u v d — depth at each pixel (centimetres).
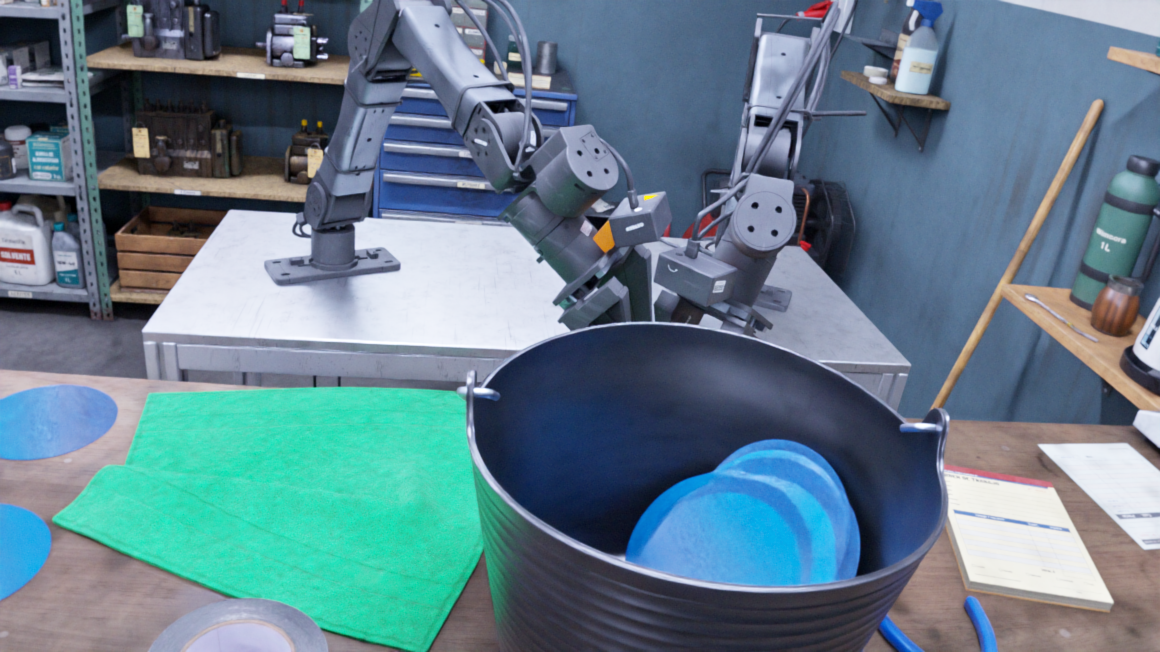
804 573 65.7
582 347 72.5
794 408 73.6
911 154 253.9
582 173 81.5
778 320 129.6
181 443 87.4
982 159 216.5
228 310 111.2
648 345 75.0
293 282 120.8
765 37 103.0
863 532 67.1
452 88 91.8
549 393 71.3
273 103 319.6
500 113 90.3
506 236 148.2
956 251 226.7
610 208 337.1
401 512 79.5
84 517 74.8
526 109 87.0
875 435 67.8
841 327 130.1
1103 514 95.9
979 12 220.1
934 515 56.7
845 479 69.9
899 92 236.5
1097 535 92.0
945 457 103.8
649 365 75.5
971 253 219.5
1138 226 149.1
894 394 123.0
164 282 302.2
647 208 84.4
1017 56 203.0
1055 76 188.3
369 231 142.8
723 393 75.9
